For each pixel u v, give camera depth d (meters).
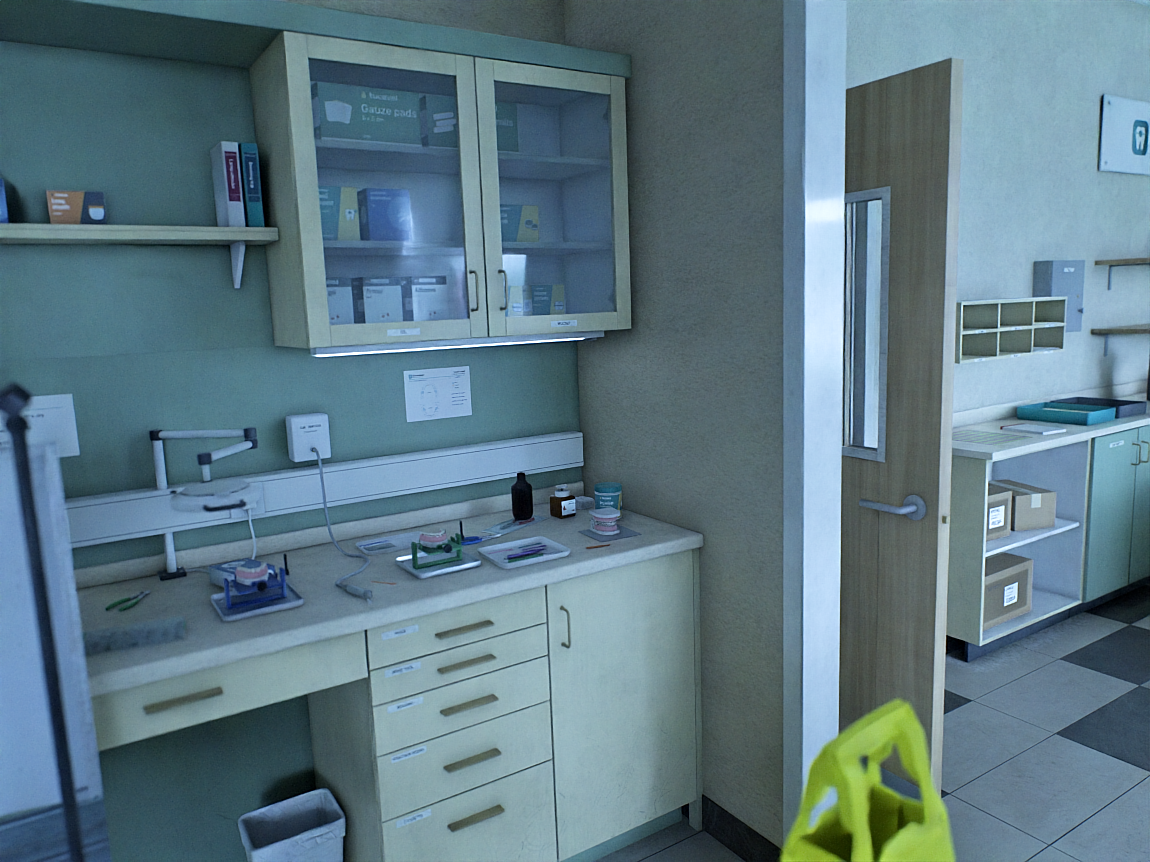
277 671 1.727
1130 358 4.778
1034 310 3.631
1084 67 4.198
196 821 2.232
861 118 2.120
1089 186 4.343
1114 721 2.969
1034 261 4.133
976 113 3.763
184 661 1.606
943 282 1.972
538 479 2.712
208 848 2.257
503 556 2.154
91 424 2.013
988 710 3.080
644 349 2.439
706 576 2.319
